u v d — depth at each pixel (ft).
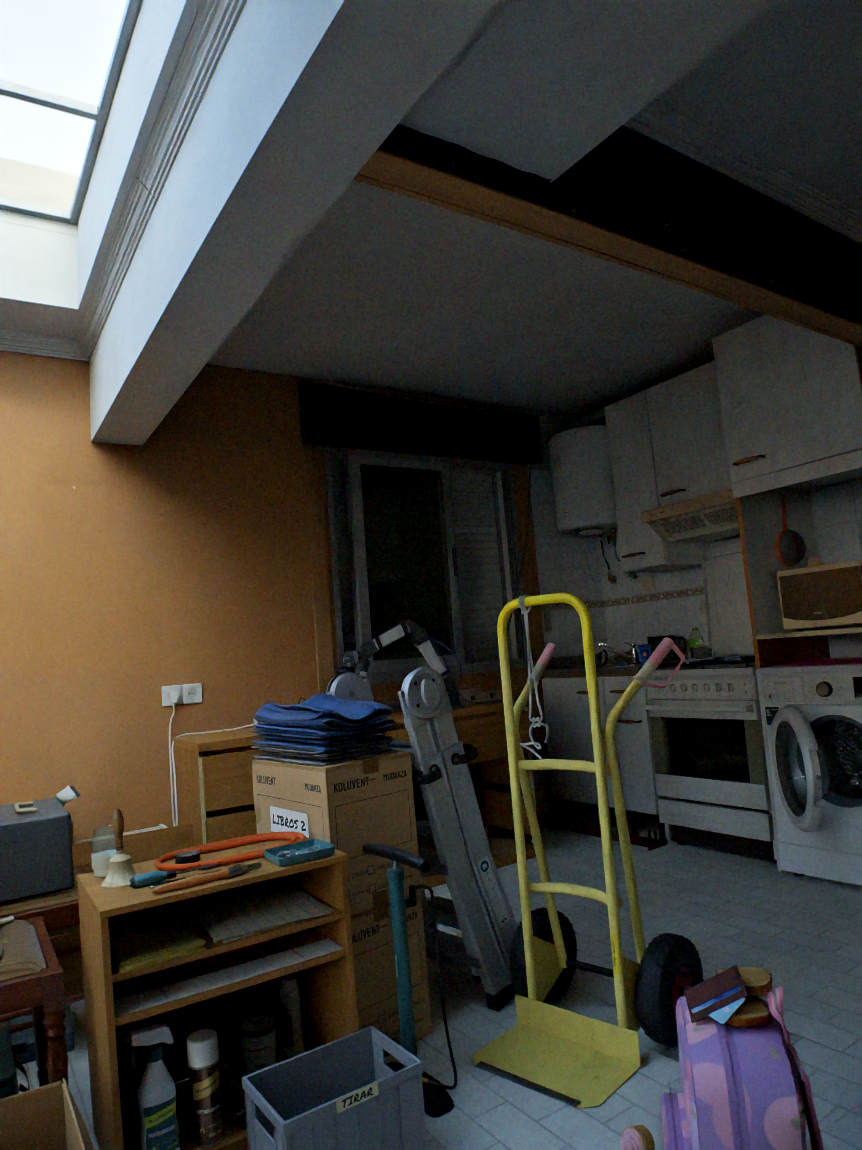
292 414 11.779
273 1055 5.734
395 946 5.618
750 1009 3.610
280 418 11.654
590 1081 5.459
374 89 4.149
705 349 12.096
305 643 11.405
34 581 9.435
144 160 6.461
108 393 8.887
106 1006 4.534
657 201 6.374
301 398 11.797
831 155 7.149
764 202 7.409
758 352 9.988
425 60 3.964
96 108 7.359
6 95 6.956
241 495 11.139
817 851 9.286
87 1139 4.224
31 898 6.322
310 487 11.744
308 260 8.441
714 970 7.141
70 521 9.767
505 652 6.650
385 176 4.993
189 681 10.365
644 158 6.357
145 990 4.971
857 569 9.245
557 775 13.548
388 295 9.445
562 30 4.180
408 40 3.817
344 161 4.760
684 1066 3.585
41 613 9.434
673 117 6.414
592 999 6.790
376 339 10.751
